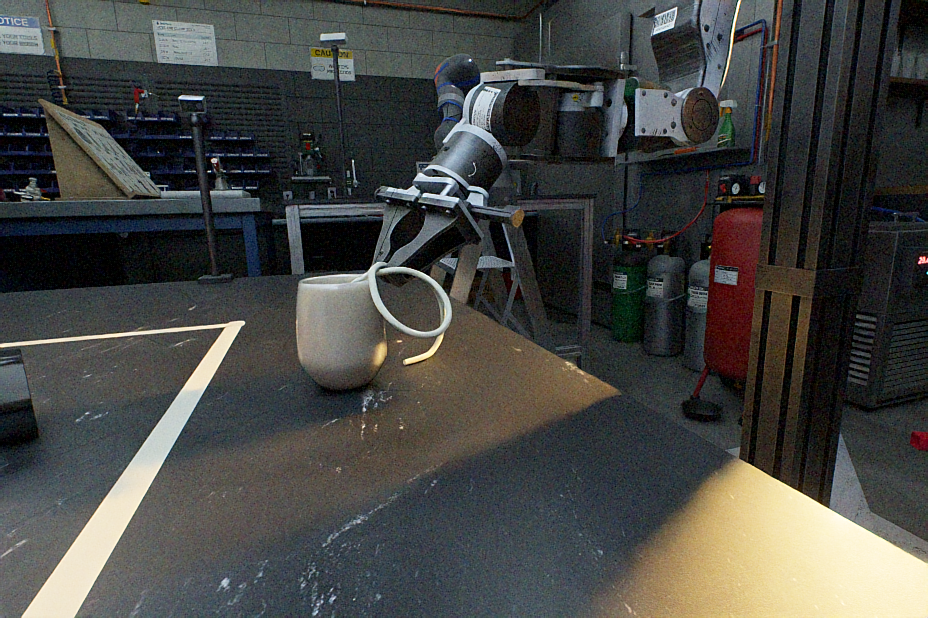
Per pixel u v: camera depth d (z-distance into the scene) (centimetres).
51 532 21.5
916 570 18.0
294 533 21.0
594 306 356.7
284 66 402.8
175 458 27.8
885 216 247.1
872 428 186.3
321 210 178.8
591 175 345.4
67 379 41.9
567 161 47.9
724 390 227.6
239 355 47.7
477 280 472.9
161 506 23.2
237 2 384.0
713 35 51.8
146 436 30.7
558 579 18.1
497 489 23.9
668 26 53.3
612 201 325.0
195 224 155.0
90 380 41.5
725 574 18.1
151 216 150.7
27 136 341.2
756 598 17.0
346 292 35.0
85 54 359.4
